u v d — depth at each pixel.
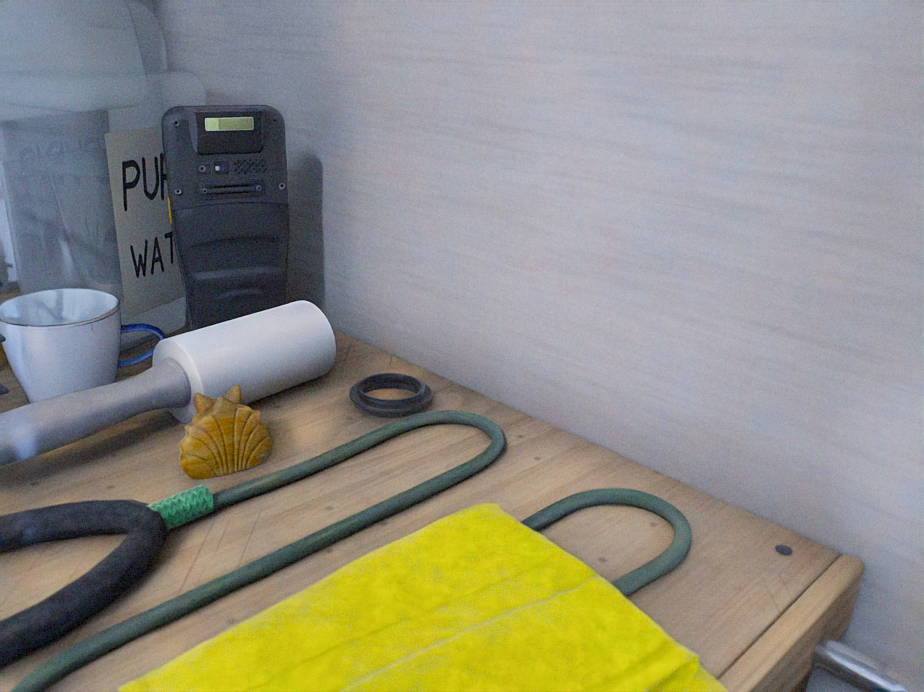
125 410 0.459
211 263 0.573
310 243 0.653
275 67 0.628
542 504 0.435
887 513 0.388
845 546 0.407
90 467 0.452
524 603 0.327
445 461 0.472
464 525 0.367
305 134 0.623
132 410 0.463
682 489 0.454
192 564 0.379
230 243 0.574
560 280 0.489
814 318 0.389
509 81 0.478
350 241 0.617
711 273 0.420
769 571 0.390
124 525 0.389
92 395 0.452
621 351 0.471
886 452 0.382
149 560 0.367
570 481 0.457
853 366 0.382
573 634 0.317
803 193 0.379
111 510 0.391
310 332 0.534
